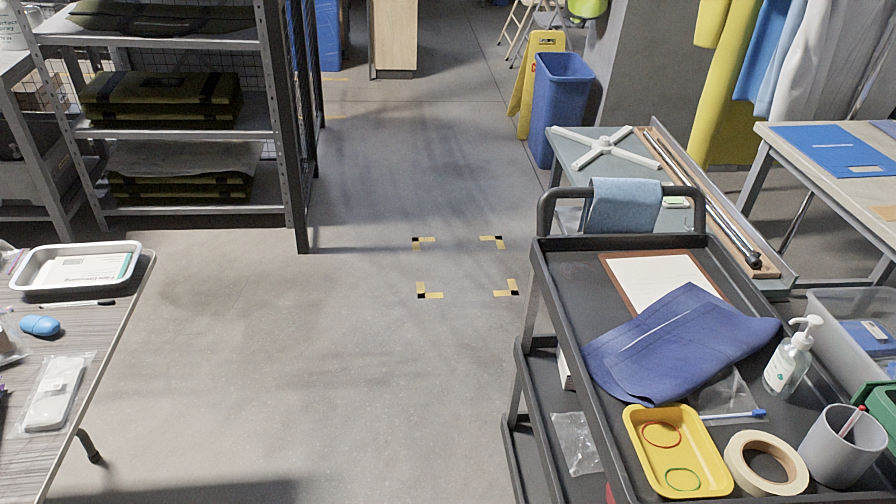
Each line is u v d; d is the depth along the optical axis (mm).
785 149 1832
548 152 3331
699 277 1336
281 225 2846
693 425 991
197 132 2490
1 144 2737
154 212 2701
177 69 2771
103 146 2895
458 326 2355
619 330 1188
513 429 1778
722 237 1926
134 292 1344
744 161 2734
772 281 1780
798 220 2344
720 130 2631
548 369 1537
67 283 1338
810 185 1785
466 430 1968
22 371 1154
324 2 4124
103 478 1779
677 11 2873
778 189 3353
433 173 3316
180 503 1727
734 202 3219
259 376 2107
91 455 1797
